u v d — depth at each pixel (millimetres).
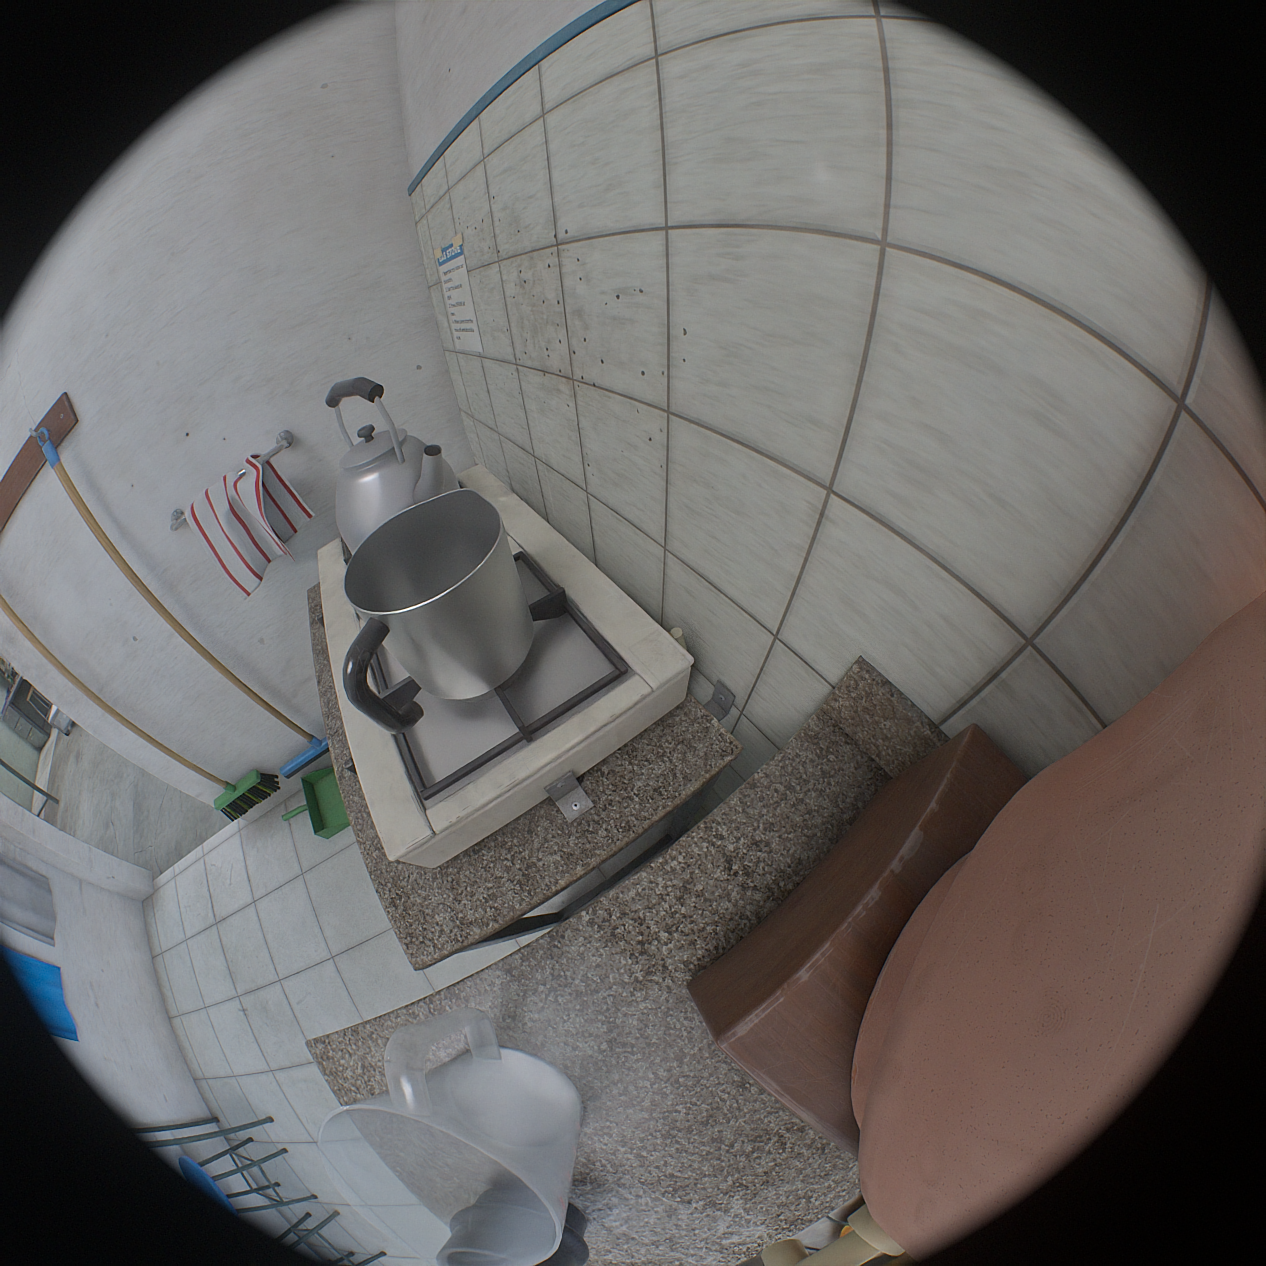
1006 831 72
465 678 284
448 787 293
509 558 272
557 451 485
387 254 420
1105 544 76
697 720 414
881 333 124
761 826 252
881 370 137
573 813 358
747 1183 69
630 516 427
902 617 207
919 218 66
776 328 169
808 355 165
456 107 142
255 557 576
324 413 570
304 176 186
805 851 236
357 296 449
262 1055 414
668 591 447
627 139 119
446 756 310
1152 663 62
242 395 421
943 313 92
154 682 535
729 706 458
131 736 507
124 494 311
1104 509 71
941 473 142
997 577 138
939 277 81
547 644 377
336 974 718
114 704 439
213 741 753
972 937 53
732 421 240
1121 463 54
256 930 744
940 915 74
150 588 450
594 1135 113
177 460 383
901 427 147
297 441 565
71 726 1155
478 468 602
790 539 258
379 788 284
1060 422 74
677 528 367
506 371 472
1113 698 88
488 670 291
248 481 469
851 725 278
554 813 361
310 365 485
